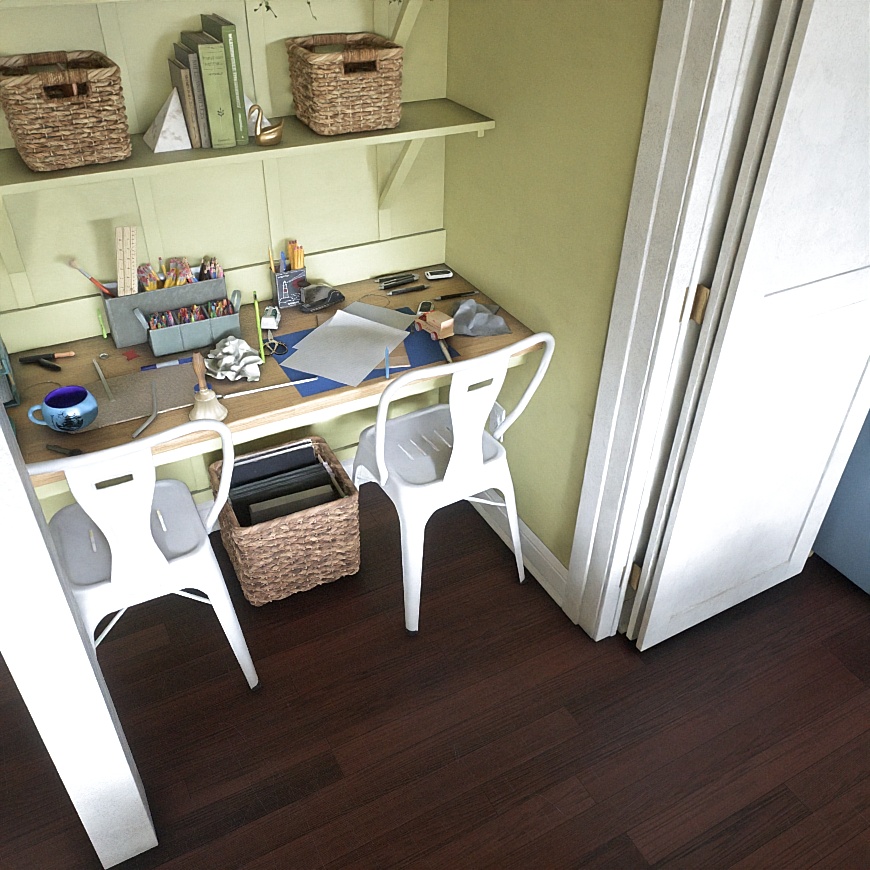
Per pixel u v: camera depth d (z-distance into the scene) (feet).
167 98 5.993
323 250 7.302
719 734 6.494
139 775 5.924
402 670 6.951
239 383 6.085
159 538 6.149
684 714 6.641
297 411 5.887
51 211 6.024
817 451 6.770
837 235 5.257
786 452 6.509
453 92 6.945
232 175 6.536
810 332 5.676
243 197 6.678
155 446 5.464
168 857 5.625
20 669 4.260
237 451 8.042
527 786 6.102
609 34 5.086
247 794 6.011
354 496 7.283
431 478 6.792
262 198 6.762
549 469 7.230
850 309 5.775
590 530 6.712
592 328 6.084
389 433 7.314
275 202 6.816
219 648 7.108
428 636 7.259
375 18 6.397
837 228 5.215
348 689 6.783
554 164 5.954
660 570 6.512
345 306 7.153
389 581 7.800
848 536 7.578
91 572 5.842
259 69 6.179
